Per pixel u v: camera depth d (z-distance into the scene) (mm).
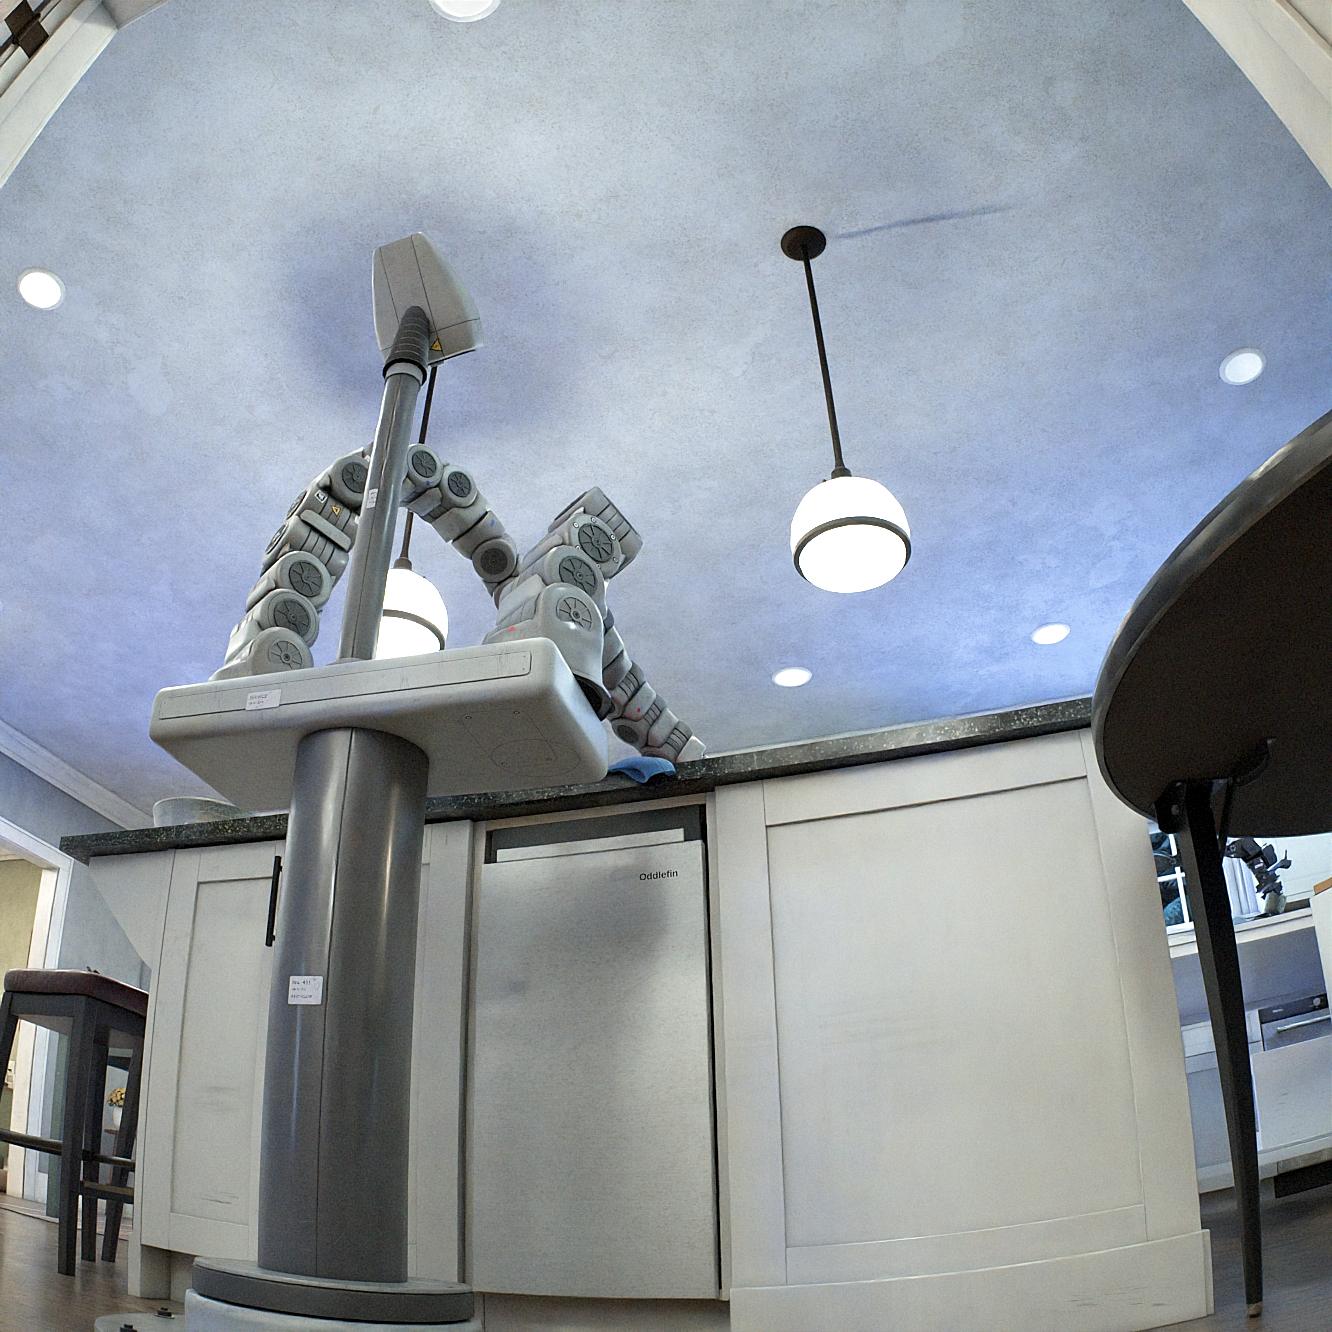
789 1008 1468
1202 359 3346
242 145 2573
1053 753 1530
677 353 3380
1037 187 2781
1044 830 1486
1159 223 2856
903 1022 1411
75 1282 1464
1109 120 2554
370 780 1232
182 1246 1497
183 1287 1540
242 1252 1470
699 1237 1327
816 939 1508
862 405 3597
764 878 1568
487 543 1866
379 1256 975
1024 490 3991
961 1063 1359
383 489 1457
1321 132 566
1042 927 1418
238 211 2770
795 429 3701
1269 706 1115
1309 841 4465
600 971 1567
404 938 1183
